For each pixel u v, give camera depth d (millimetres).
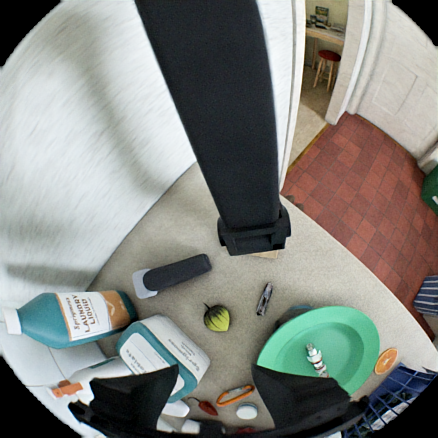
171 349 212
